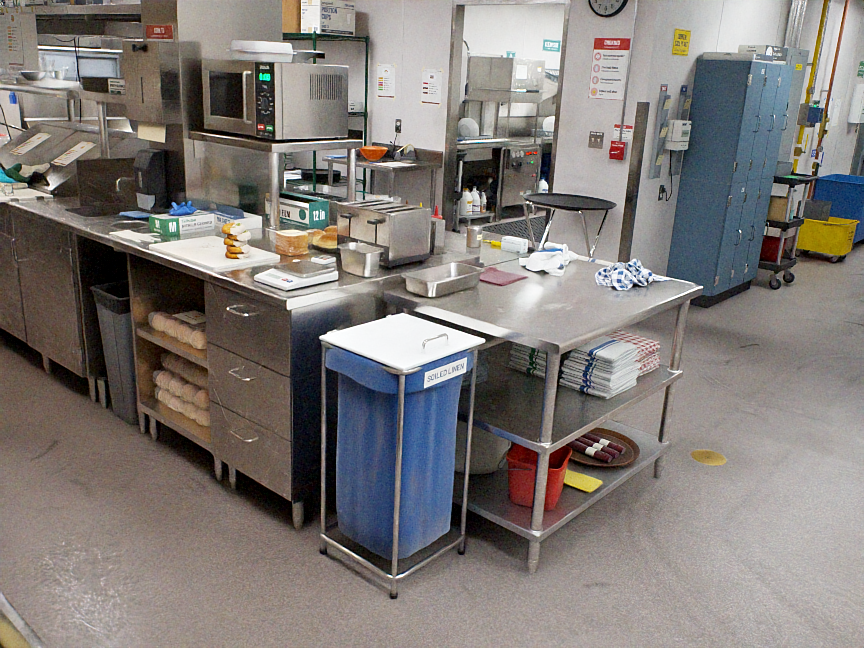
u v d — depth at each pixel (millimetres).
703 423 3984
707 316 5806
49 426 3605
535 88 8970
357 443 2544
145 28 3523
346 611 2486
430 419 2493
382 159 6585
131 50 3451
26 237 3861
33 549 2715
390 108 6795
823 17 7203
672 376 3201
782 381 4603
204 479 3220
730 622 2524
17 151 4714
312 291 2642
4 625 922
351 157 3487
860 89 8733
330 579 2636
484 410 2791
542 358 3089
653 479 3401
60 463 3288
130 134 4538
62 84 4677
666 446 3334
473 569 2726
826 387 4545
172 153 3583
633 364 3022
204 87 3421
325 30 6403
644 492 3291
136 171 3633
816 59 7316
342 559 2745
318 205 3618
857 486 3429
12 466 3245
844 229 7618
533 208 9694
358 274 2848
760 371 4746
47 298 3841
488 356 3321
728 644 2424
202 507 3019
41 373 4189
